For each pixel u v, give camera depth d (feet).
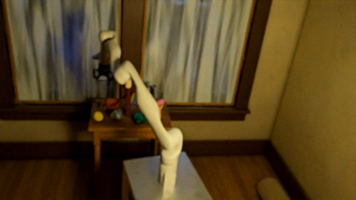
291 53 8.653
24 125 8.392
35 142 8.624
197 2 7.706
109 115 7.466
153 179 5.772
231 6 7.890
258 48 8.359
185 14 7.805
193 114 9.001
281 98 9.273
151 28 14.744
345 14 6.723
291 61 8.768
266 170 9.459
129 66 5.420
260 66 8.688
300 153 8.258
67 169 8.632
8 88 7.795
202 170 9.164
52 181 8.193
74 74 8.057
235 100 9.109
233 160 9.711
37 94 8.149
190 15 7.833
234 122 9.420
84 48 7.789
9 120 8.202
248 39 8.300
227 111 9.011
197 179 5.891
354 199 6.360
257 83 8.923
